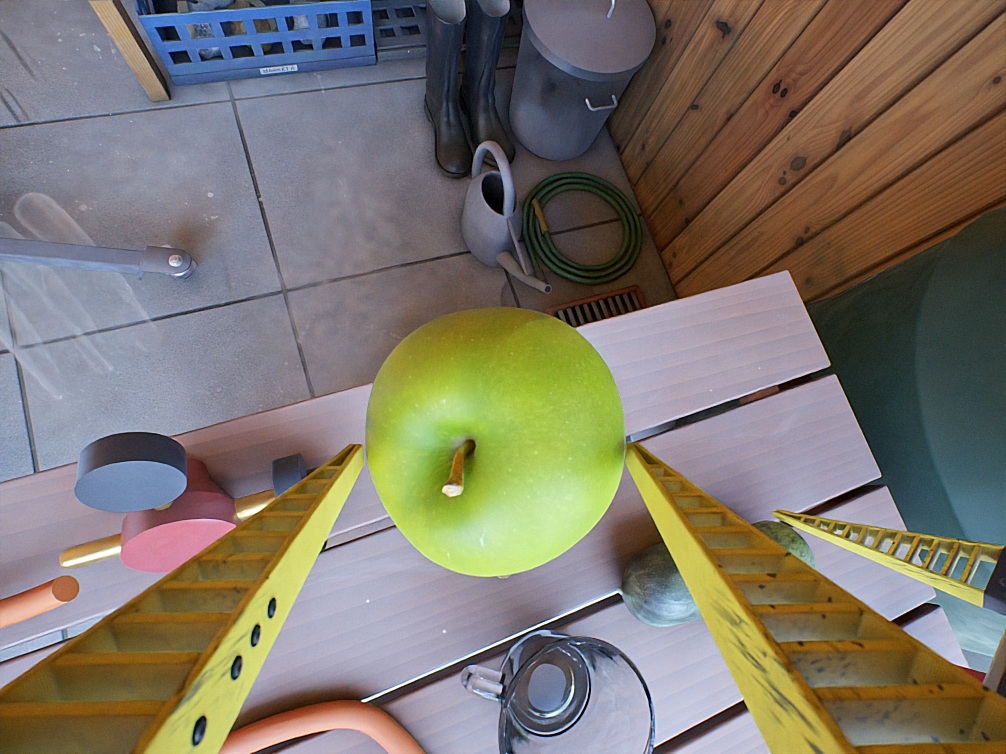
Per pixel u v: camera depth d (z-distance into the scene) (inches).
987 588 10.66
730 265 51.24
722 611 3.70
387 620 13.03
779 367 17.21
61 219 49.02
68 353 46.38
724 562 4.06
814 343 17.74
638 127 59.39
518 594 13.81
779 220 44.21
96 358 46.74
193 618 3.28
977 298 17.01
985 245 18.17
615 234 61.14
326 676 12.47
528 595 13.86
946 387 16.93
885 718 2.77
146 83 51.39
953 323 17.35
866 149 35.72
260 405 48.59
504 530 5.40
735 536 4.39
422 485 5.84
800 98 39.29
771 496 16.01
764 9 40.05
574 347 5.90
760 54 41.47
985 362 16.06
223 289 50.49
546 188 59.95
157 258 45.80
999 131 28.65
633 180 62.78
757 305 17.64
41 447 44.22
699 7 45.98
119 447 9.17
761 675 3.16
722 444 16.10
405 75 60.57
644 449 6.19
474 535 5.48
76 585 11.09
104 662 2.92
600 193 61.41
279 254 52.42
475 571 5.88
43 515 12.10
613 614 14.19
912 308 19.01
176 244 50.62
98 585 11.99
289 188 54.33
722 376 16.69
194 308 49.57
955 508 16.67
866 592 15.88
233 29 55.07
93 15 54.59
